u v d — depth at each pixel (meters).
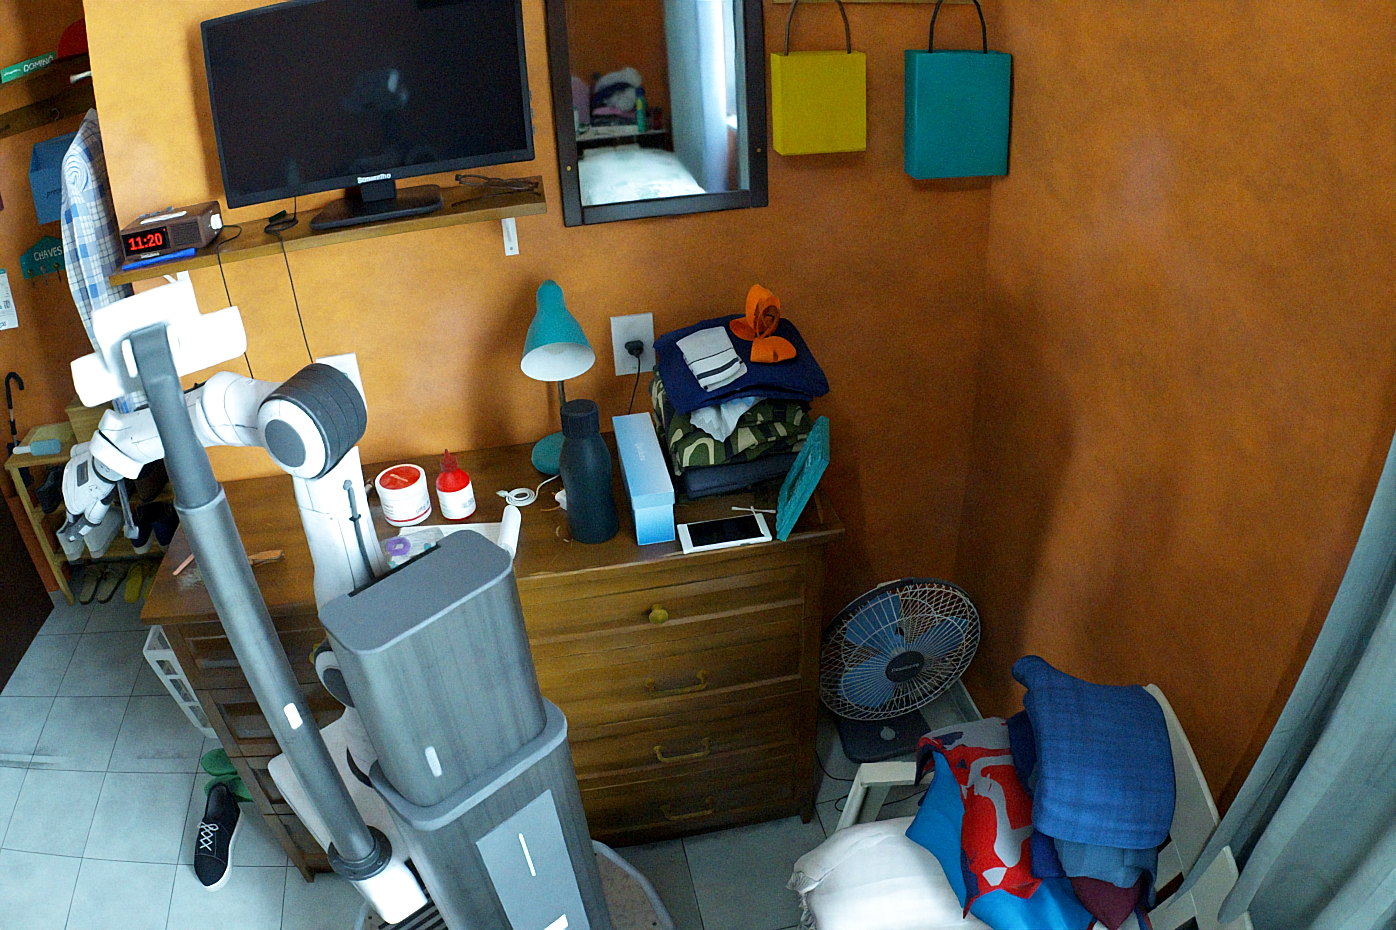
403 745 0.823
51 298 2.411
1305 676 0.810
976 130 1.624
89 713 2.174
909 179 1.728
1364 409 0.857
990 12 1.598
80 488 1.129
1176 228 1.197
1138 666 1.406
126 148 1.386
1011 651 1.918
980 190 1.766
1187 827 1.087
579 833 1.056
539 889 1.023
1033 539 1.780
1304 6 0.828
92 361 0.695
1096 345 1.471
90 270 1.532
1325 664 0.803
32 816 1.781
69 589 2.619
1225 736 1.151
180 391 0.690
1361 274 0.836
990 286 1.844
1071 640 1.644
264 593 1.385
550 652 1.523
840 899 1.093
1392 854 0.607
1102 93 1.318
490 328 1.702
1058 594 1.689
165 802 1.921
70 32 1.929
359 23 1.305
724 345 1.486
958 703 2.226
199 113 1.397
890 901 1.061
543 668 1.537
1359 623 0.784
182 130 1.402
